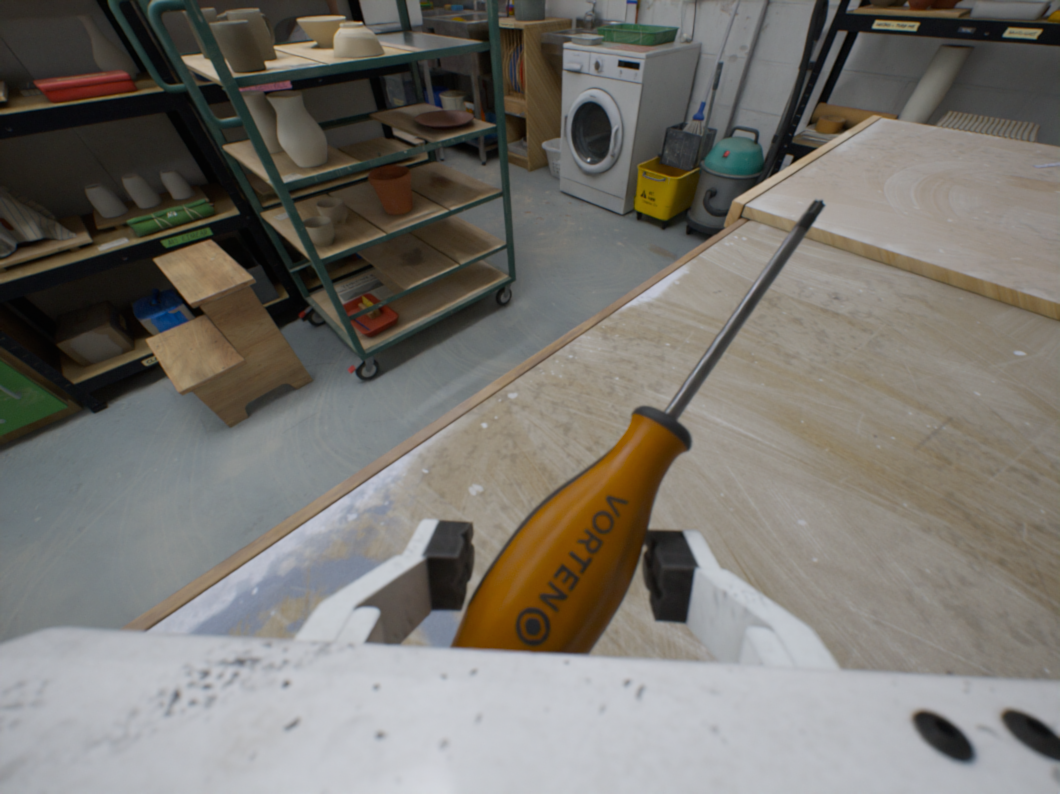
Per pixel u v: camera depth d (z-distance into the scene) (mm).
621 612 237
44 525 1220
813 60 1978
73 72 1344
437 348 1756
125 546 1173
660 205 2361
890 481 293
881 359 382
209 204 1475
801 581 247
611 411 342
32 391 1365
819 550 260
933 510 278
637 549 99
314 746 50
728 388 359
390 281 1855
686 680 59
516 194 2903
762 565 254
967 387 356
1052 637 225
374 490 294
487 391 361
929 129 819
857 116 1768
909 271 486
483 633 92
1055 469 298
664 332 414
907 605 238
